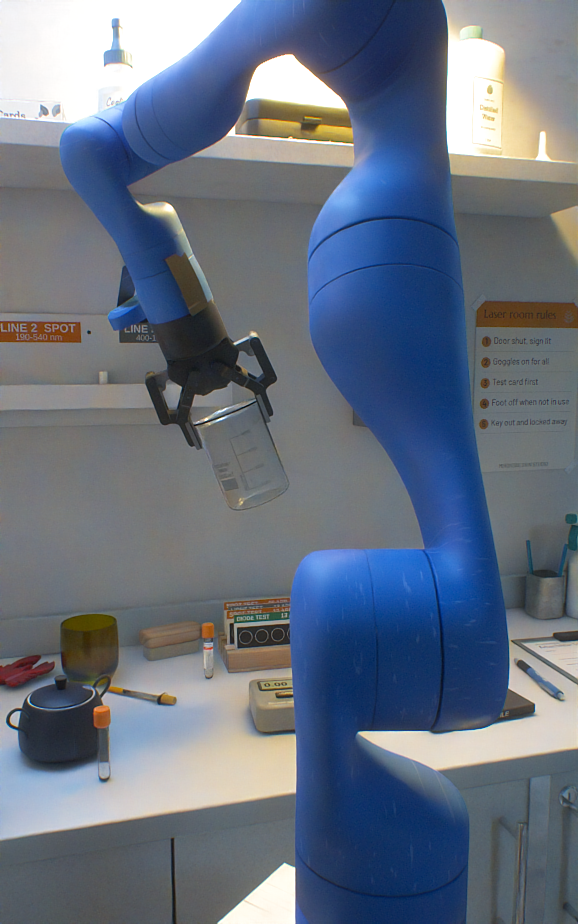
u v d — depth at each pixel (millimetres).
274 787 802
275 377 879
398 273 418
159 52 1130
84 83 1108
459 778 847
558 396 1391
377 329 414
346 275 428
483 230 1309
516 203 1221
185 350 825
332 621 357
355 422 1277
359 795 370
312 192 1140
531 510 1410
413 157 463
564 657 1154
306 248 1230
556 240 1350
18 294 1122
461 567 372
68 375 1149
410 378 407
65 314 1136
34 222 1115
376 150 486
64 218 1125
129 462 1198
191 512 1236
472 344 1332
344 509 1308
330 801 364
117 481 1197
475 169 1055
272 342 1235
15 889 747
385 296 415
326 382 1269
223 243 1193
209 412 1214
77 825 737
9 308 1121
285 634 1139
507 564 1411
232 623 1143
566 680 1077
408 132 489
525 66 1290
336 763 361
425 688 357
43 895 755
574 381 1396
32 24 1080
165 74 638
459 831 386
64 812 758
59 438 1165
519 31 1279
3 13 1068
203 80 593
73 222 1129
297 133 1053
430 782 412
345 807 364
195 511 1238
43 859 730
